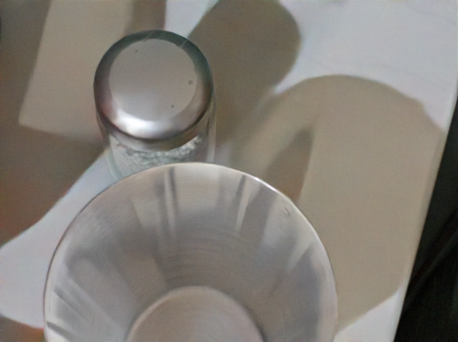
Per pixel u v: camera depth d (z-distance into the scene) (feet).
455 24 1.743
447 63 1.727
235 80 1.716
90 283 1.387
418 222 1.666
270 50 1.729
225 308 1.580
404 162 1.687
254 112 1.704
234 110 1.704
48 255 1.646
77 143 1.688
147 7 1.744
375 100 1.711
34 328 1.619
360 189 1.676
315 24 1.740
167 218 1.401
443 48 1.733
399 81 1.719
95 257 1.368
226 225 1.411
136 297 1.538
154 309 1.579
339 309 1.631
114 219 1.344
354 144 1.693
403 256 1.651
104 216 1.323
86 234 1.316
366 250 1.653
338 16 1.744
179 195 1.356
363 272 1.645
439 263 3.275
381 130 1.699
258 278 1.481
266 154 1.687
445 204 2.826
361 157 1.688
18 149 1.685
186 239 1.457
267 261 1.427
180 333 1.571
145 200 1.346
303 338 1.373
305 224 1.285
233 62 1.723
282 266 1.400
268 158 1.686
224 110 1.704
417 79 1.720
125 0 1.746
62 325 1.305
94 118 1.698
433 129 1.700
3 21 1.735
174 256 1.496
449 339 2.591
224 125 1.698
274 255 1.400
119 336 1.541
